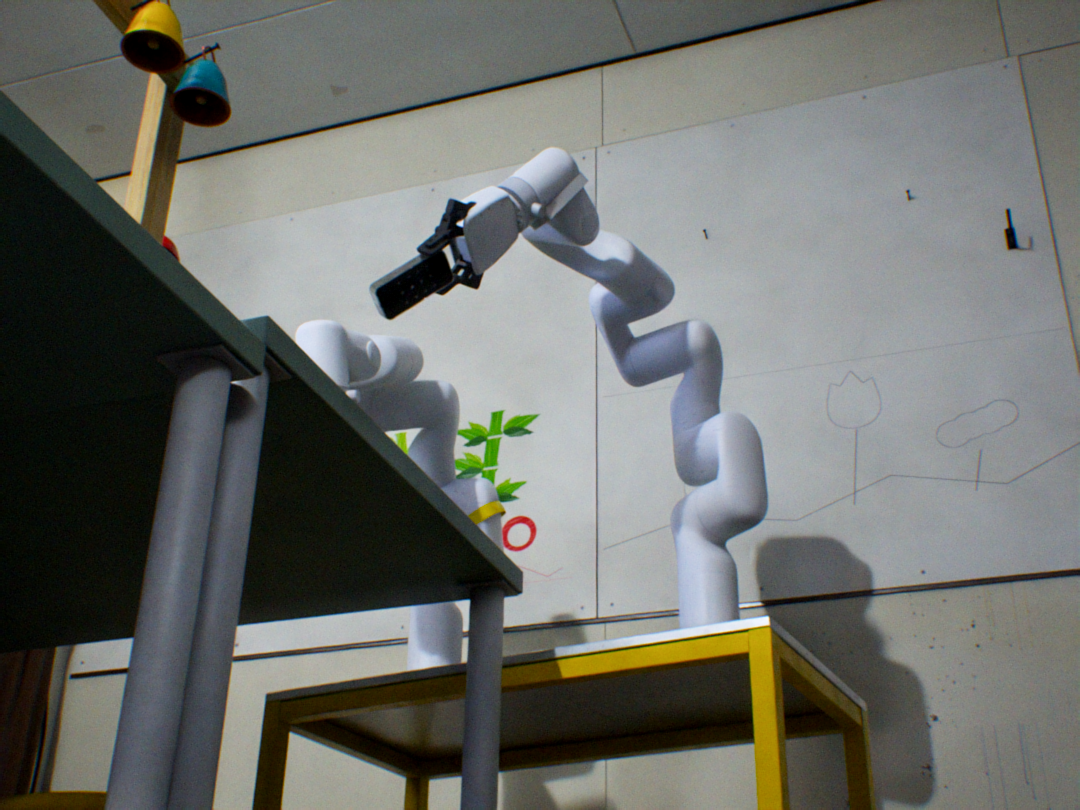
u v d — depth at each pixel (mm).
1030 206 2880
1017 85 3030
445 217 1937
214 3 3333
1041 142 2950
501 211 1988
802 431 2820
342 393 1541
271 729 2203
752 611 2685
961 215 2927
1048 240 2829
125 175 3935
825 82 3224
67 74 3564
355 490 1698
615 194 3279
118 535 1837
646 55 3462
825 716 2215
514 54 3462
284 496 1718
